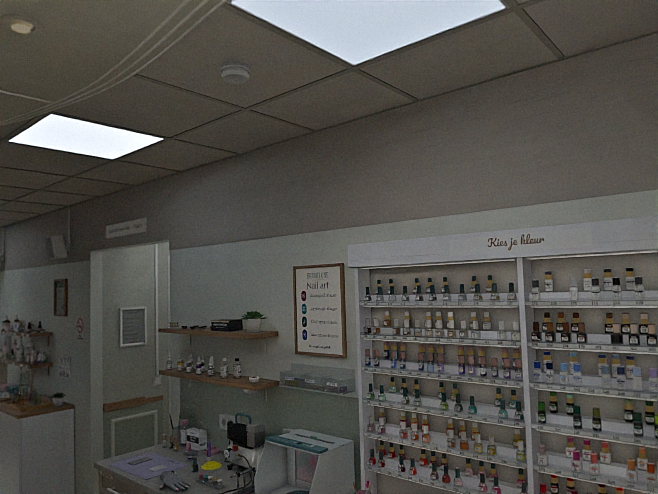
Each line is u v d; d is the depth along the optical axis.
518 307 1.848
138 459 2.821
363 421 2.180
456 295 1.969
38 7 1.061
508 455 1.812
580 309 1.710
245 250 2.887
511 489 1.799
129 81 1.883
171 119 2.322
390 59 1.769
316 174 2.546
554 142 1.801
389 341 2.208
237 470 2.628
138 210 3.679
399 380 2.167
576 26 1.563
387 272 2.228
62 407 4.192
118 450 4.224
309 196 2.572
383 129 2.289
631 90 1.644
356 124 2.391
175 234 3.351
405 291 2.082
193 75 1.850
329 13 1.449
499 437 1.874
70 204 4.435
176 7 1.087
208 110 2.222
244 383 2.614
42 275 4.841
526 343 1.738
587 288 1.667
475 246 1.853
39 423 4.046
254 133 2.572
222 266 3.019
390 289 2.128
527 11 1.470
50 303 4.689
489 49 1.711
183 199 3.306
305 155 2.601
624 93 1.658
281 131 2.553
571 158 1.761
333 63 1.789
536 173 1.839
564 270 1.748
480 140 1.984
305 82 1.950
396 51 1.697
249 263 2.860
